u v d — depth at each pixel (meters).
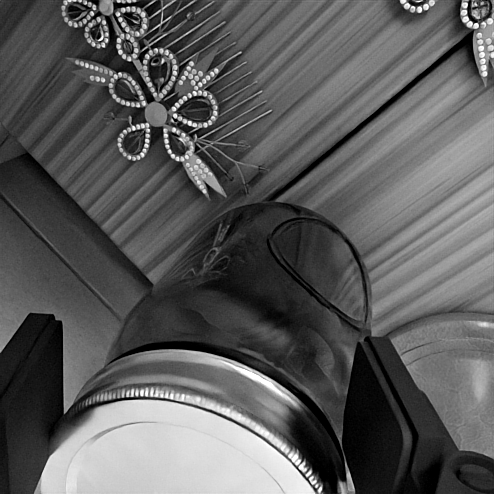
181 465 0.124
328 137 0.219
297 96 0.216
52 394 0.129
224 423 0.114
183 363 0.125
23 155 0.513
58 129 0.246
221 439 0.115
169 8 0.215
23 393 0.107
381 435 0.115
